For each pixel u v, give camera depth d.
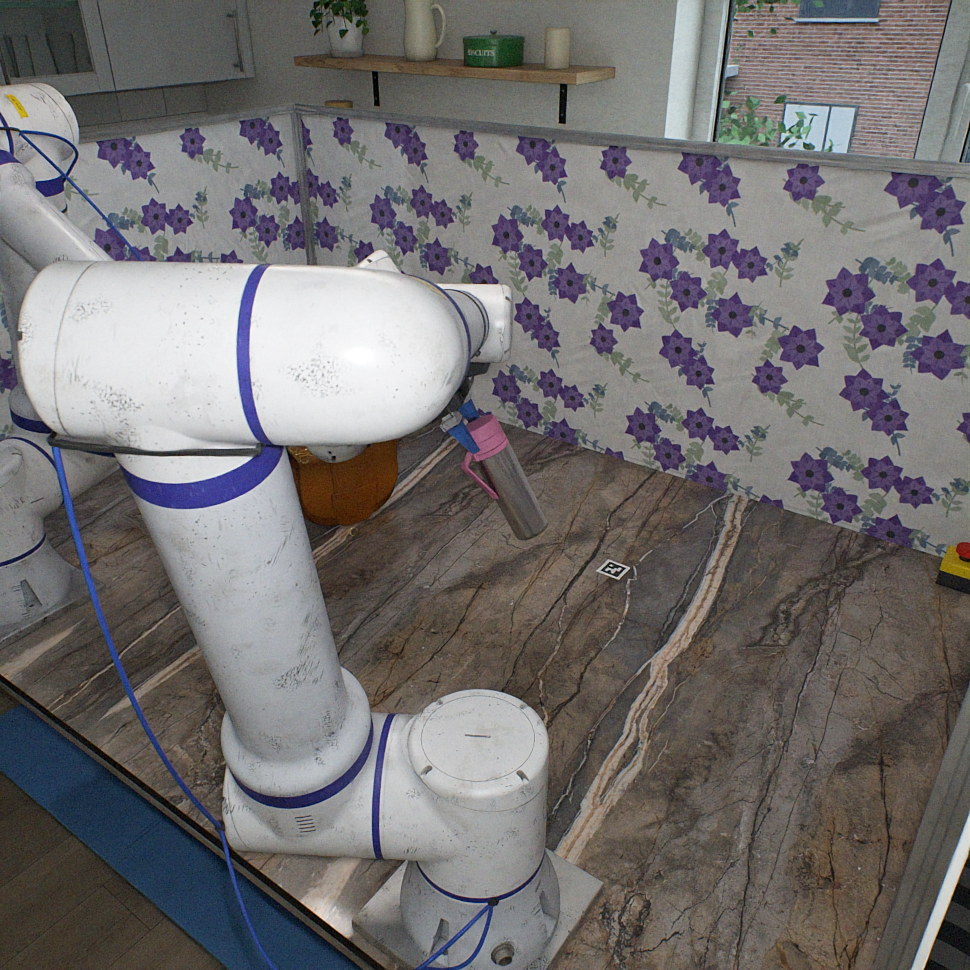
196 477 0.598
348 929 1.098
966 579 1.666
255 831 0.956
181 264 0.568
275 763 0.874
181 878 1.743
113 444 0.597
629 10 2.408
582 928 1.096
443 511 1.952
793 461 1.889
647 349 1.990
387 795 0.940
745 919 1.105
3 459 1.543
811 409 1.818
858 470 1.811
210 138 2.152
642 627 1.597
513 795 0.915
